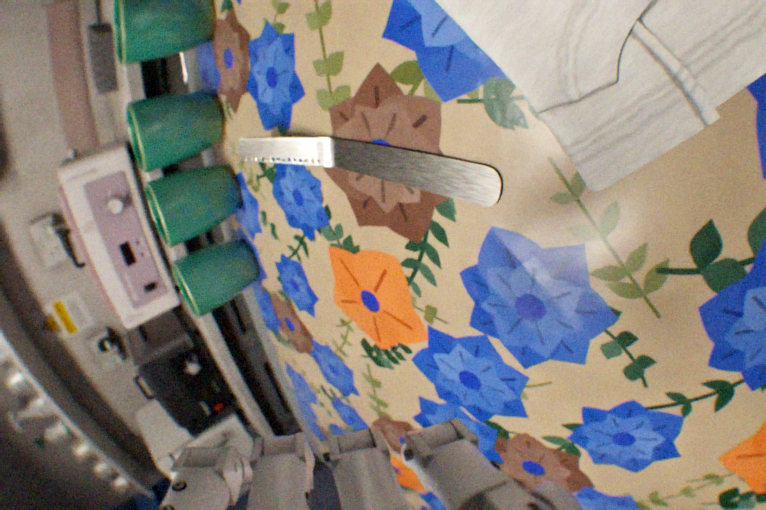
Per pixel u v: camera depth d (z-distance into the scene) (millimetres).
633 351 126
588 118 107
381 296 249
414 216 197
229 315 702
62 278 752
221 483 54
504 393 197
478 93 141
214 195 333
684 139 85
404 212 201
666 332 112
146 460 1017
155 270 622
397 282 230
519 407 192
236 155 340
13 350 505
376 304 258
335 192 241
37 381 561
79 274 800
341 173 228
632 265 117
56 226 693
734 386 87
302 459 64
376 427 76
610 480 152
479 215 166
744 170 73
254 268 404
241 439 926
